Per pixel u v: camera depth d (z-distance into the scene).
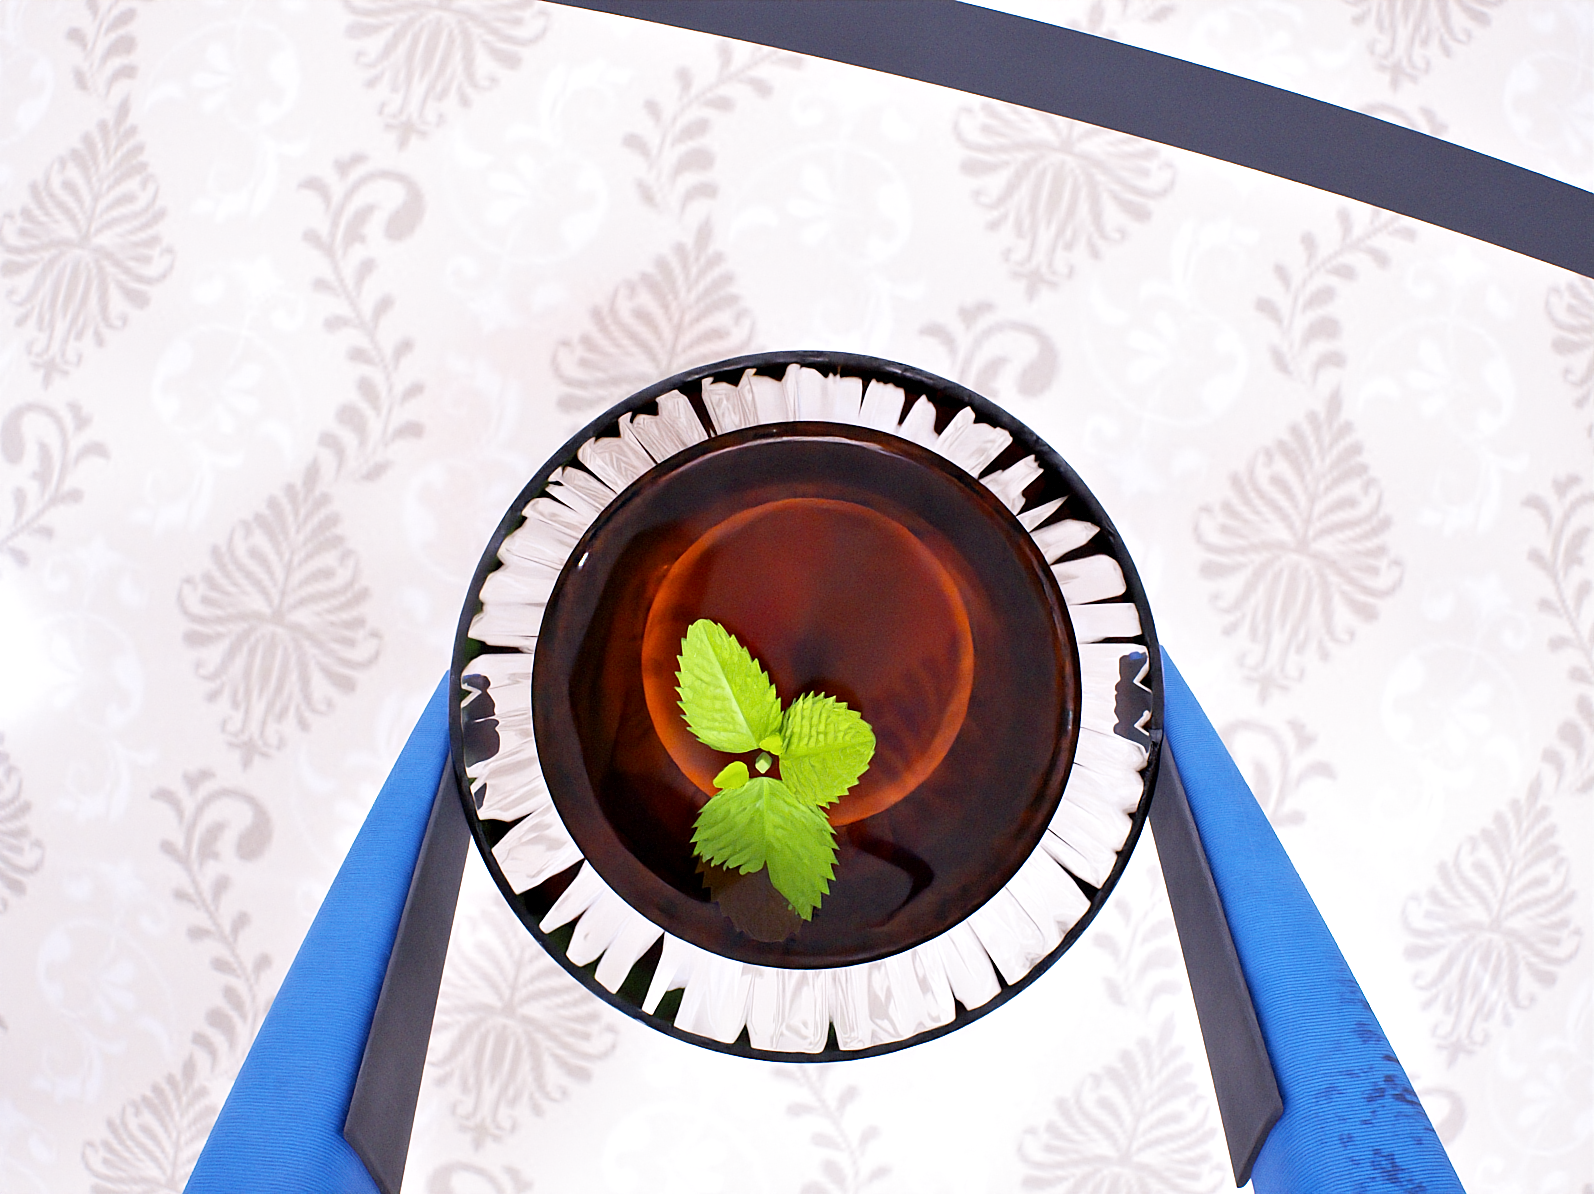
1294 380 0.254
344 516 0.260
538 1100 0.259
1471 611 0.252
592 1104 0.258
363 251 0.259
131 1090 0.262
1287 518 0.254
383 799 0.146
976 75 0.255
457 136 0.259
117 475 0.261
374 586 0.259
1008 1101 0.256
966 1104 0.256
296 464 0.260
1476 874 0.252
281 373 0.260
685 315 0.257
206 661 0.261
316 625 0.260
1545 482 0.252
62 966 0.262
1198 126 0.254
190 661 0.261
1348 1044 0.111
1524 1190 0.252
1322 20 0.253
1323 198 0.253
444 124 0.259
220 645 0.261
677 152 0.257
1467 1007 0.253
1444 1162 0.100
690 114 0.257
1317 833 0.254
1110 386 0.255
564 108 0.258
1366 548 0.253
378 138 0.259
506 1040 0.259
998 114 0.255
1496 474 0.252
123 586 0.261
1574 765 0.252
